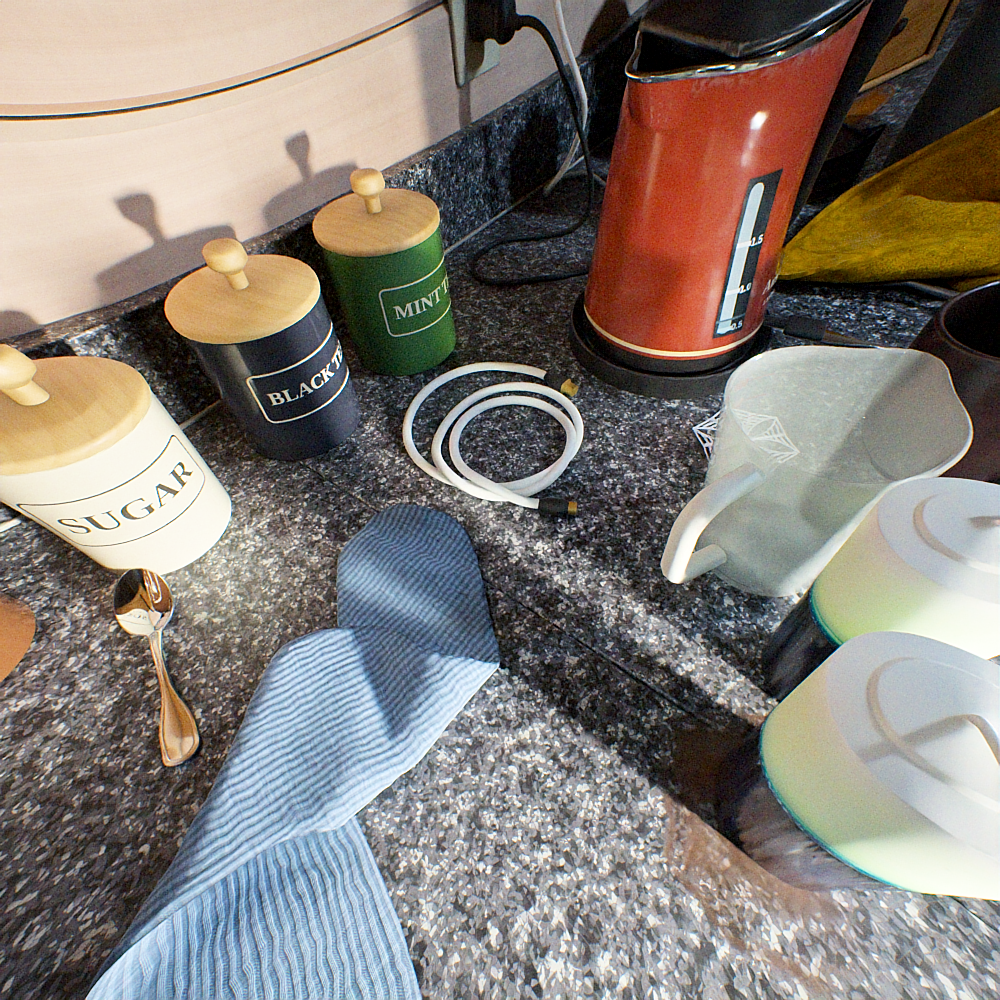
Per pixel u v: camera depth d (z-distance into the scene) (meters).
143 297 0.427
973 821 0.157
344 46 0.490
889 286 0.551
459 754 0.305
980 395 0.324
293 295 0.376
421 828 0.284
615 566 0.373
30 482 0.307
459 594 0.359
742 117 0.339
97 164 0.395
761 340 0.485
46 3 0.373
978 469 0.356
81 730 0.329
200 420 0.489
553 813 0.285
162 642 0.358
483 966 0.254
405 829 0.285
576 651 0.338
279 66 0.455
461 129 0.609
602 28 0.745
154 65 0.402
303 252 0.502
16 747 0.328
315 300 0.383
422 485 0.428
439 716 0.302
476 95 0.615
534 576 0.372
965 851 0.159
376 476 0.437
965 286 0.522
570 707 0.317
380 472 0.439
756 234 0.388
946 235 0.524
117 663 0.351
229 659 0.348
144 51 0.398
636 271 0.417
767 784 0.223
